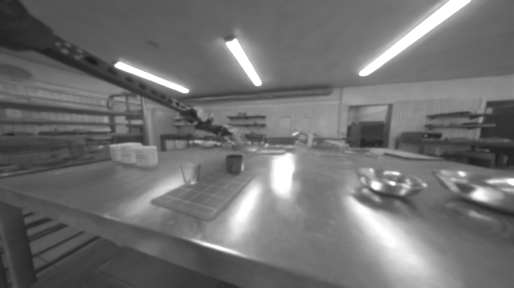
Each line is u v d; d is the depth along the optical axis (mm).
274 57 1939
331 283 153
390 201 328
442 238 215
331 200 332
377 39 1550
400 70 2337
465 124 2552
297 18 1265
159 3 1121
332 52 1810
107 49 1763
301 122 3577
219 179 466
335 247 198
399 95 2944
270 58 1966
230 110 4118
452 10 1128
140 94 294
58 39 167
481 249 195
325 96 3351
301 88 3351
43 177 484
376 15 1229
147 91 291
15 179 463
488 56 1891
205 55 1894
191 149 1212
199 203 312
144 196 348
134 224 246
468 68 2253
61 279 532
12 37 138
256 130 3955
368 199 337
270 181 454
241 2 1109
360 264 173
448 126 2687
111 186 409
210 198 335
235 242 206
